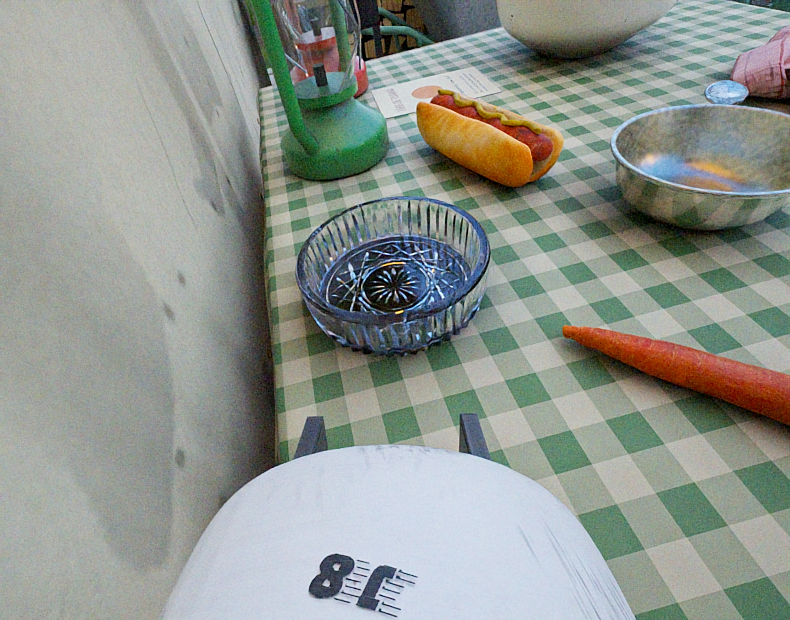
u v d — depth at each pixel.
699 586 0.147
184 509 0.184
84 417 0.139
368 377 0.233
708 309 0.226
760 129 0.278
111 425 0.151
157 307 0.210
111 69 0.233
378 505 0.055
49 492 0.117
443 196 0.347
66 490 0.123
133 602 0.138
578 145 0.366
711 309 0.226
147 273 0.210
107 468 0.143
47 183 0.153
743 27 0.485
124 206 0.205
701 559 0.153
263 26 0.286
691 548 0.155
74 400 0.136
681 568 0.152
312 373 0.242
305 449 0.090
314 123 0.379
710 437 0.181
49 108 0.166
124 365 0.169
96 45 0.223
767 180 0.275
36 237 0.139
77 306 0.150
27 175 0.143
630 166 0.256
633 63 0.467
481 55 0.571
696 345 0.213
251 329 0.374
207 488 0.210
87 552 0.125
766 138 0.276
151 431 0.175
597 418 0.195
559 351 0.224
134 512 0.150
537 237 0.291
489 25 1.829
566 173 0.339
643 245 0.268
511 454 0.191
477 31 1.842
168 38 0.365
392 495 0.057
